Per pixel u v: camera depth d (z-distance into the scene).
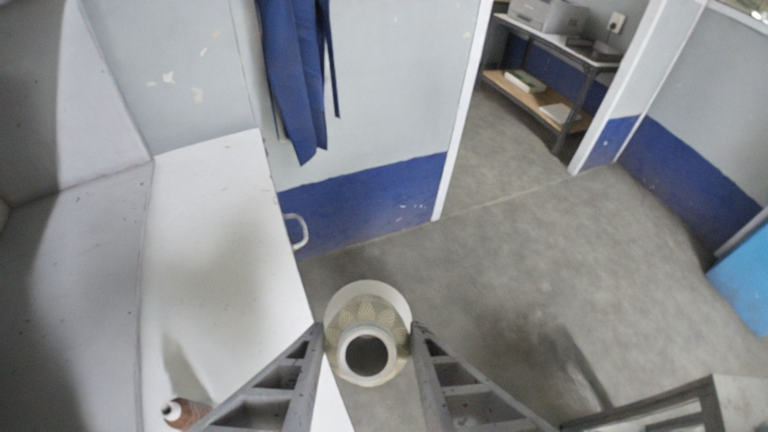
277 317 0.443
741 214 1.319
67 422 0.282
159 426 0.323
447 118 1.119
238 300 0.456
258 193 0.608
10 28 0.316
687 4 1.111
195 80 0.671
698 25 1.242
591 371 1.094
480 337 1.199
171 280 0.467
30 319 0.361
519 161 1.976
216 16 0.588
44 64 0.385
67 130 0.484
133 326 0.383
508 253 1.480
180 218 0.555
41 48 0.366
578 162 1.844
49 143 0.478
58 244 0.462
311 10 0.580
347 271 1.378
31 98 0.407
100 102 0.486
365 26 0.752
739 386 0.423
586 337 1.194
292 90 0.675
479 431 0.060
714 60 1.235
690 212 1.633
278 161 0.961
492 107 2.447
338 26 0.725
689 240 1.597
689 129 1.506
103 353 0.350
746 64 1.085
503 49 2.682
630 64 1.311
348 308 0.110
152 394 0.348
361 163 1.116
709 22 1.181
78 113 0.475
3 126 0.404
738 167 1.283
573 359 1.131
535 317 1.259
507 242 1.525
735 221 1.361
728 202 1.382
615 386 1.046
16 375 0.302
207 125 0.770
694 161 1.531
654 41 1.236
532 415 0.063
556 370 1.103
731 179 1.337
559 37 1.844
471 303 1.299
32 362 0.320
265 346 0.413
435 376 0.081
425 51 0.877
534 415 0.063
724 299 1.307
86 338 0.360
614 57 1.582
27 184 0.501
